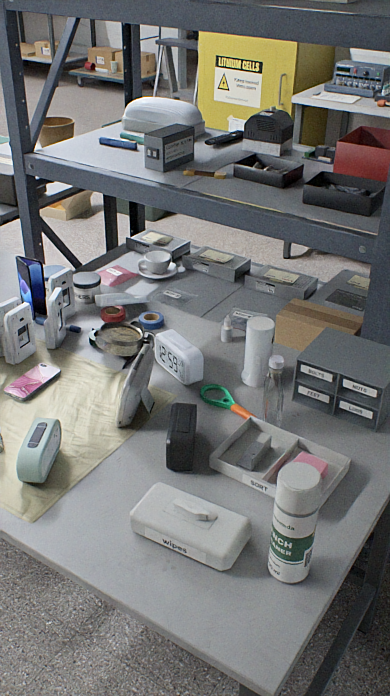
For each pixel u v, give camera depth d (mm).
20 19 8331
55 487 1237
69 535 1143
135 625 1884
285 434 1341
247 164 1924
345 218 1640
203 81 3902
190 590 1054
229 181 1854
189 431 1261
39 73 8251
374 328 1639
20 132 2005
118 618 1902
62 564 1092
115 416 1413
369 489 1246
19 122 1990
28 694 1714
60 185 2394
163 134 1884
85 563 1094
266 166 1940
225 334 1652
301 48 3563
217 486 1246
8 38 1866
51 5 1738
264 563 1100
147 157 1916
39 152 2049
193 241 4097
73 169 1952
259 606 1032
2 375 1531
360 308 1994
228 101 3873
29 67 8557
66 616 1905
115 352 1560
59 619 1896
